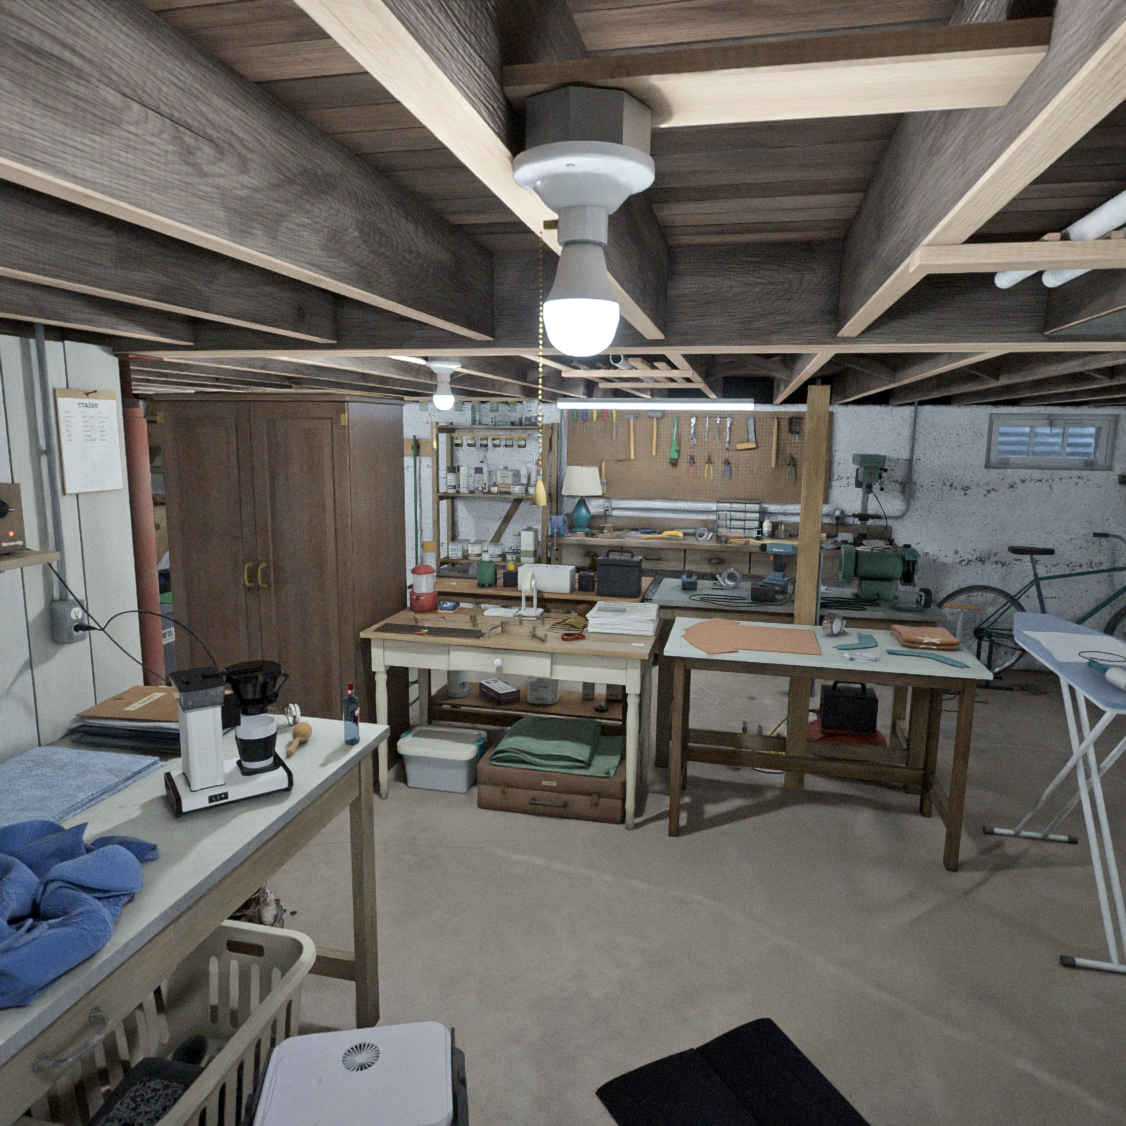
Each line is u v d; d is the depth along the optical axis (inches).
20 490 65.38
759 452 224.32
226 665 139.67
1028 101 20.98
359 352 77.87
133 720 75.75
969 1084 79.18
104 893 48.72
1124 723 179.71
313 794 67.91
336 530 130.70
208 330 78.99
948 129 29.82
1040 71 20.17
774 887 113.02
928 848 124.25
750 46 21.06
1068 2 18.52
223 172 34.92
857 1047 83.76
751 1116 74.67
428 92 19.04
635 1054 82.42
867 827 130.62
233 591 136.95
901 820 133.14
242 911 100.87
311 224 41.99
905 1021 87.56
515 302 71.86
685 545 208.54
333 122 41.33
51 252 44.85
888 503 220.02
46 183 26.89
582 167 22.55
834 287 65.70
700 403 190.92
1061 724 178.55
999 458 214.01
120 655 84.94
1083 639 114.78
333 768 71.82
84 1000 45.59
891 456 218.04
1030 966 96.93
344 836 125.48
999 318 63.34
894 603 145.12
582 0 29.28
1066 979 94.69
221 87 34.56
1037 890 113.17
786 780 144.42
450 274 61.63
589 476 221.70
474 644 127.47
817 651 120.37
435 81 18.43
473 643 127.49
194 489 135.46
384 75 18.15
